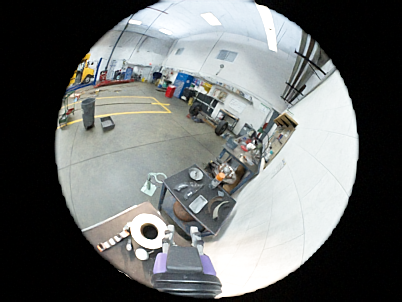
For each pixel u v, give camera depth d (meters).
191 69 6.759
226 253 0.352
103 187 0.818
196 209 0.689
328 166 0.185
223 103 5.934
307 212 0.175
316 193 0.191
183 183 0.829
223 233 0.668
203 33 5.028
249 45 3.795
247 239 0.366
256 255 0.198
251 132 3.012
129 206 0.916
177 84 7.057
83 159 0.753
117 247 0.117
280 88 3.858
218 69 5.602
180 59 7.180
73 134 0.691
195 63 6.437
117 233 0.165
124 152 1.533
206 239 0.776
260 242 0.267
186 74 6.351
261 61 3.891
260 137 5.179
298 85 1.290
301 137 0.660
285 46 2.113
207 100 6.676
